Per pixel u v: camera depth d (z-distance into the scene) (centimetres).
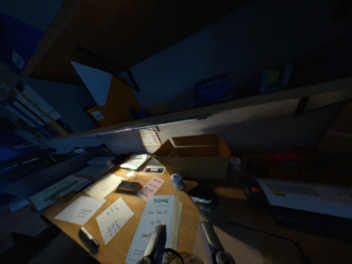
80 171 76.0
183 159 32.6
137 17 23.1
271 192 27.2
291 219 23.7
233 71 35.4
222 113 46.1
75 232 32.6
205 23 29.1
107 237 29.1
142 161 67.5
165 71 41.8
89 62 35.3
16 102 45.2
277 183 29.3
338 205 21.5
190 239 24.8
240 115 44.3
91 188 53.8
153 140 73.0
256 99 17.0
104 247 26.9
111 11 20.7
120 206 38.8
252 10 26.3
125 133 79.0
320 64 17.7
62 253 77.1
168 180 47.6
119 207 38.4
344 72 14.9
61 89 41.2
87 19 21.2
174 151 57.4
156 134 68.0
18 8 43.0
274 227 23.7
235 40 30.5
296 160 35.2
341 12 22.6
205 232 7.8
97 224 33.6
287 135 43.8
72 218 38.0
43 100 36.5
